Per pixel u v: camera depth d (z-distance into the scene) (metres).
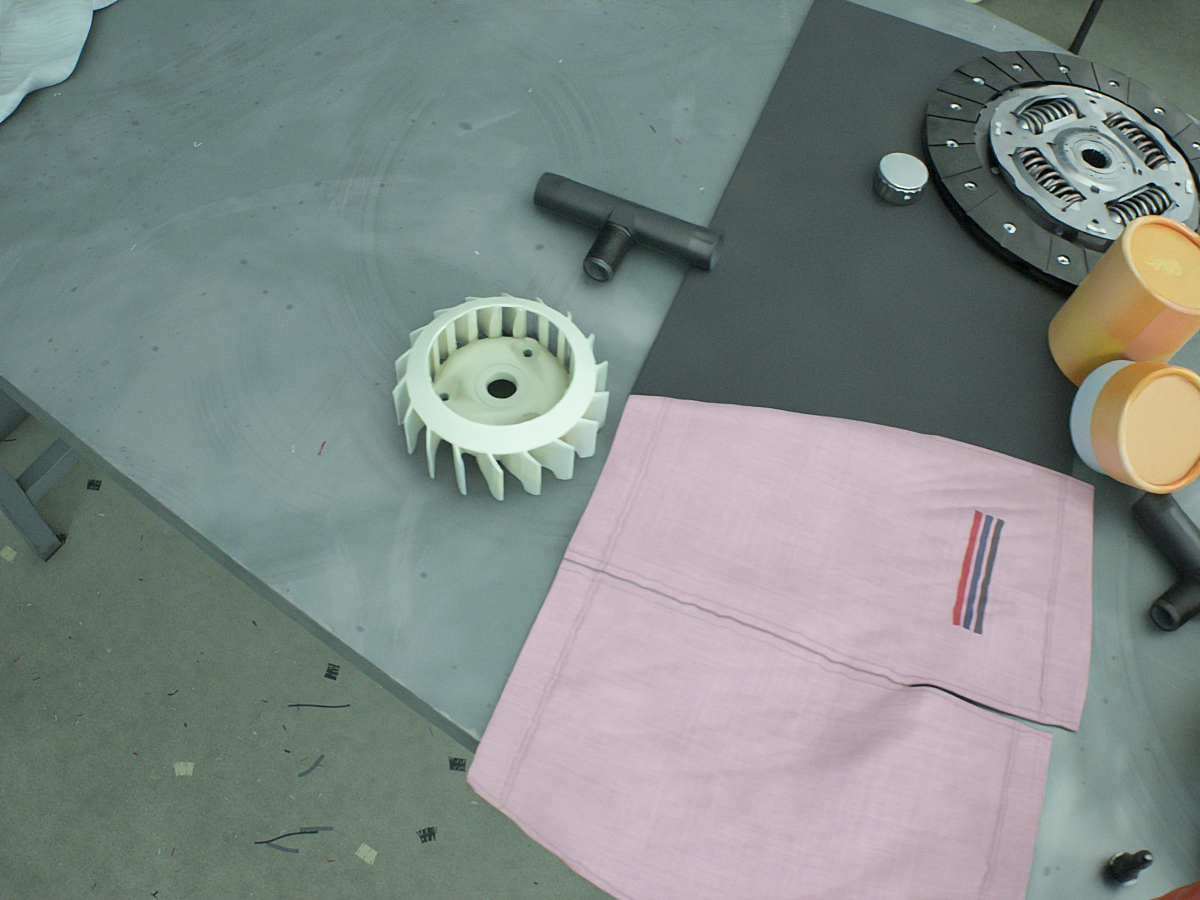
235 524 0.672
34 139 0.837
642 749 0.611
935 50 0.939
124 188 0.812
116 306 0.754
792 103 0.888
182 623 1.530
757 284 0.786
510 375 0.707
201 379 0.726
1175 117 0.897
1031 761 0.616
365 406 0.721
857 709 0.624
